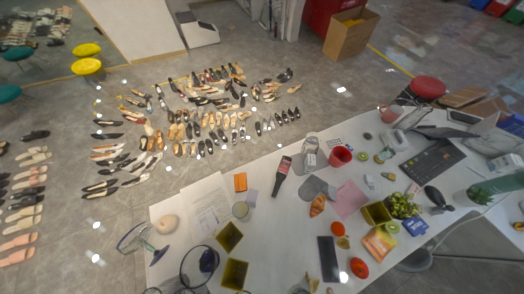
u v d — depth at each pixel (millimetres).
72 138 2071
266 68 2822
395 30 3457
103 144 2034
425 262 961
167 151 1993
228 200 841
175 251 735
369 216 735
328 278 685
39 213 1650
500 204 855
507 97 2502
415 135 1058
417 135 1058
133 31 2502
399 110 1067
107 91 2482
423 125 1076
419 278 1424
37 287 1381
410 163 935
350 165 948
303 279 690
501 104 1929
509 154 881
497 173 933
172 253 731
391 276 1425
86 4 2140
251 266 709
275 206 829
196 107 2354
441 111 1161
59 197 1724
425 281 1415
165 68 2775
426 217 817
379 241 742
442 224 803
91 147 2012
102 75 2654
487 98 1915
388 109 1050
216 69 2788
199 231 770
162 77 2661
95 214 1645
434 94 1721
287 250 738
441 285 1406
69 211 1659
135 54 2719
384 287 1389
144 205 1685
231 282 659
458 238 972
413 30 3454
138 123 2172
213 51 3044
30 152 1910
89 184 1790
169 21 2584
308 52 3068
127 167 1814
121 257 1474
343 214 815
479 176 927
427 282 1413
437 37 3319
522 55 3023
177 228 779
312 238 762
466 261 1491
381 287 1389
